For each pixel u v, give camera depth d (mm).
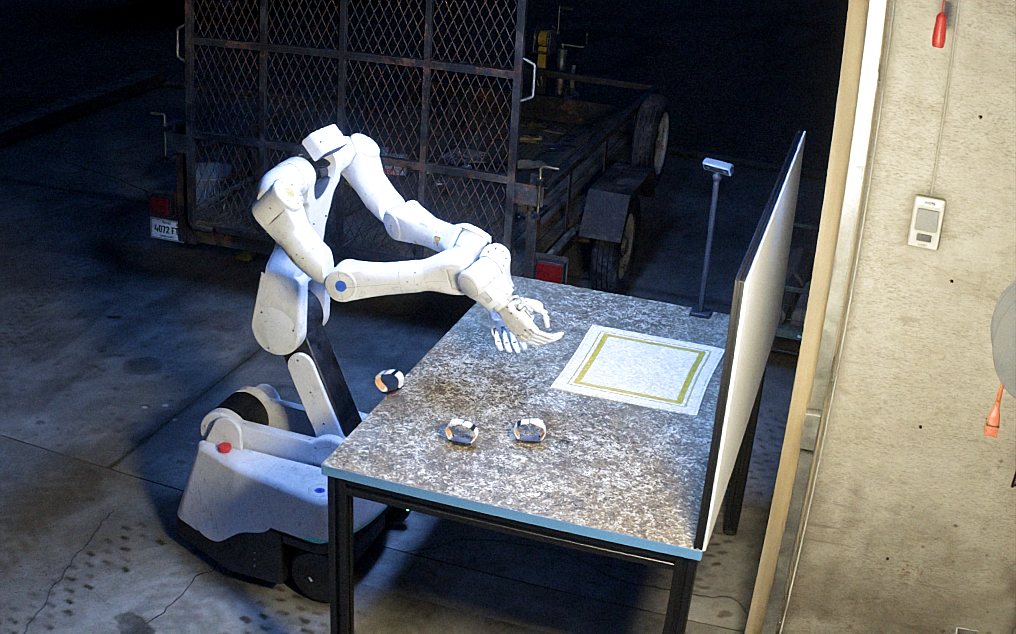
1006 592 2870
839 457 2904
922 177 2588
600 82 6764
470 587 3588
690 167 7882
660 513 2634
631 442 2924
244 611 3403
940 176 2572
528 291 3772
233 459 3459
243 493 3418
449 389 3134
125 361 4840
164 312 5311
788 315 4939
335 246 4864
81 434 4270
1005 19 2392
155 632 3274
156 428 4352
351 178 3397
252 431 3505
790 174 2989
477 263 2942
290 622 3374
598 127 7156
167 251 6002
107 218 6421
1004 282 2603
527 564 3714
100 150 7629
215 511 3496
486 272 2925
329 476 2770
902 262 2675
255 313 3348
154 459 4149
